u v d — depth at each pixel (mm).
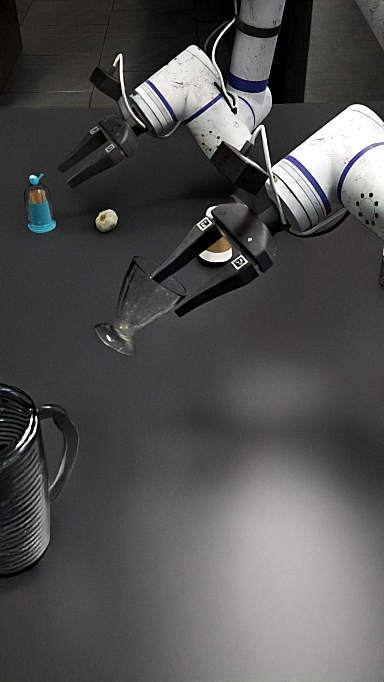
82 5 5250
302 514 935
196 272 1366
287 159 968
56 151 1782
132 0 5330
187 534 914
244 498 956
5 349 1201
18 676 780
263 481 977
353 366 1154
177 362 1168
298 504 947
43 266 1390
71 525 928
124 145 1406
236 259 957
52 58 4389
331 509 940
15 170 1706
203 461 1006
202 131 1449
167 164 1718
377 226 891
